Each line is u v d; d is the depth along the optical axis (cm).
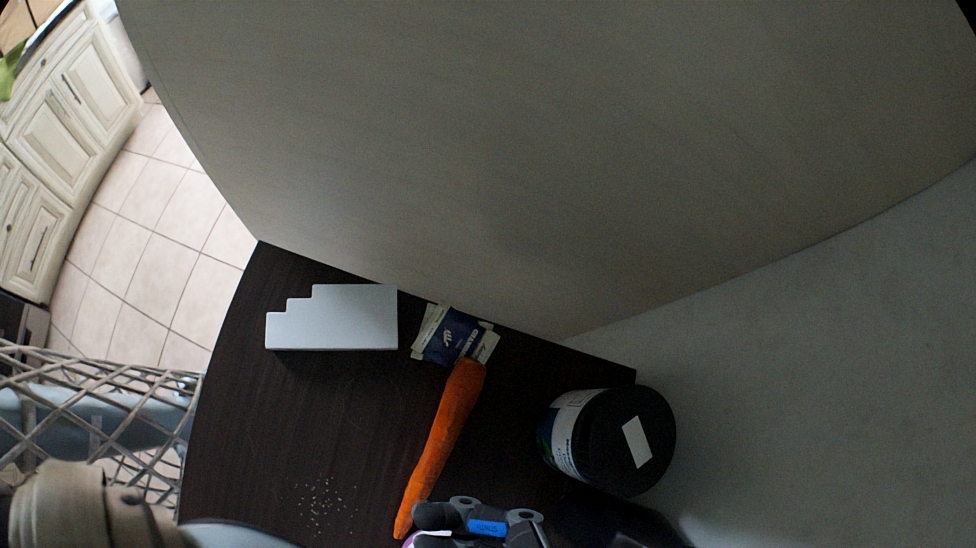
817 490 12.1
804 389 16.4
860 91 7.1
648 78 13.5
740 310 25.2
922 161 6.4
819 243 17.7
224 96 20.5
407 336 29.2
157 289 89.9
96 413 29.1
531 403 30.3
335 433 25.5
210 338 92.9
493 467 28.0
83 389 21.6
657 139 16.9
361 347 26.5
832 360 14.7
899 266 10.1
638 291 35.2
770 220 18.5
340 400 26.3
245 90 19.8
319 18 13.8
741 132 13.8
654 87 13.9
